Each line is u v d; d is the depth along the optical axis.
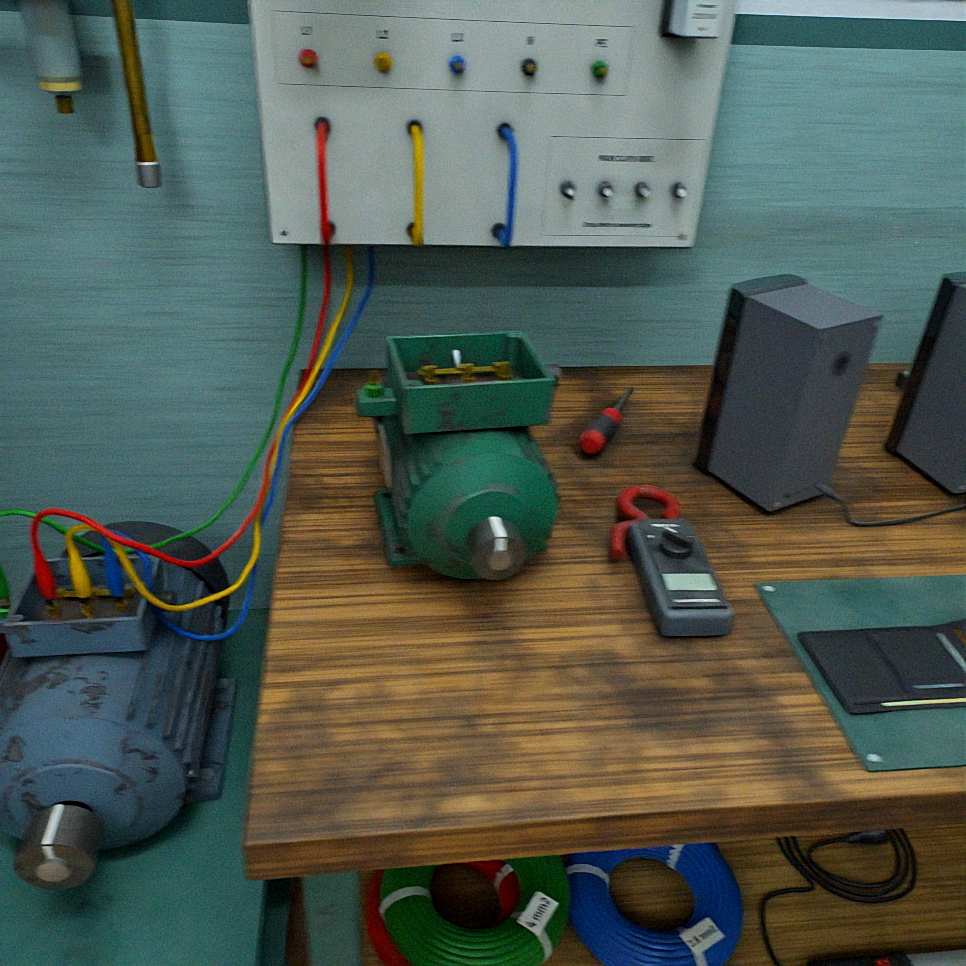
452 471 0.701
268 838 0.557
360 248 1.062
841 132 1.059
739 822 0.605
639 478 0.946
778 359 0.828
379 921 1.146
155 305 1.069
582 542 0.842
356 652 0.701
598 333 1.162
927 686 0.694
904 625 0.759
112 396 1.125
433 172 0.898
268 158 0.872
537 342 1.158
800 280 0.882
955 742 0.651
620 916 1.168
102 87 0.937
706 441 0.937
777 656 0.721
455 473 0.702
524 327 1.144
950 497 0.944
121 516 1.222
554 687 0.679
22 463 1.160
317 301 1.090
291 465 0.933
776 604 0.774
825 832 0.624
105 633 0.861
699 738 0.643
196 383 1.129
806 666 0.710
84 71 0.927
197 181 0.998
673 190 0.931
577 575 0.798
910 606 0.782
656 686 0.685
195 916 0.874
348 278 1.009
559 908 1.113
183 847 0.937
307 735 0.628
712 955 1.135
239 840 0.946
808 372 0.802
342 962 0.708
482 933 1.076
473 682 0.679
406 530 0.744
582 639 0.726
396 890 1.116
